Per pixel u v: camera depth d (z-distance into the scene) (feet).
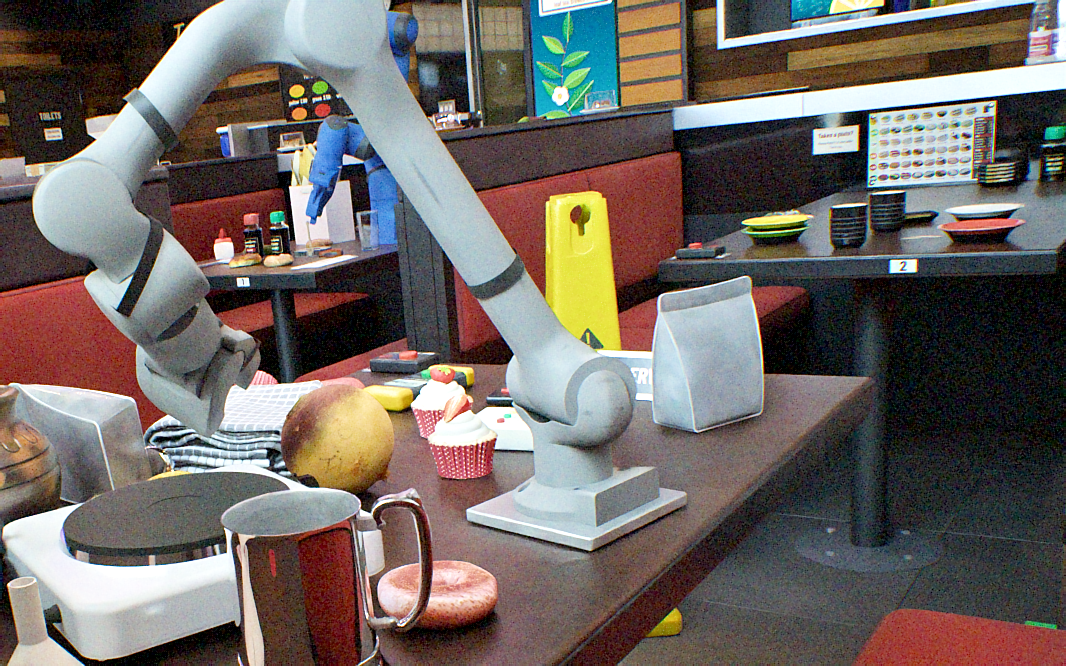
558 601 2.619
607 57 22.782
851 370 11.877
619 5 21.568
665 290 12.616
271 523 2.349
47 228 2.484
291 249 12.589
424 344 9.170
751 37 20.550
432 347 9.129
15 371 5.592
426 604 2.262
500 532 3.105
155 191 6.371
